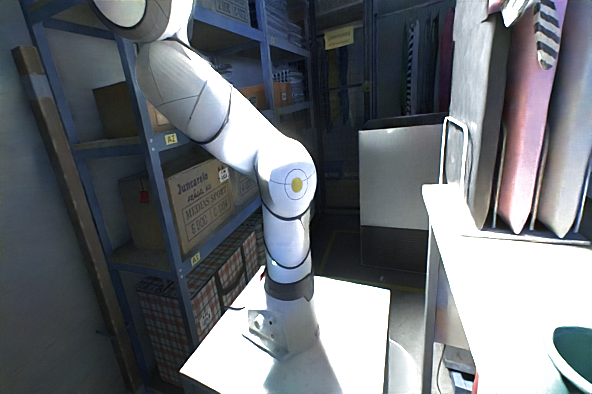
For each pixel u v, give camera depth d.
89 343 1.062
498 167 0.563
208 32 1.305
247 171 0.533
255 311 0.609
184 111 0.414
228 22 1.200
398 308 1.571
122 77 1.175
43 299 0.924
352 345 0.568
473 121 0.534
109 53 1.122
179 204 0.977
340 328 0.613
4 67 0.829
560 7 0.424
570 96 0.453
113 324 1.041
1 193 0.825
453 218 0.623
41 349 0.922
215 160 1.192
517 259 0.474
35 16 0.847
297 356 0.563
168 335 1.142
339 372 0.517
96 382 1.091
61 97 0.936
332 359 0.545
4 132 0.830
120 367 1.120
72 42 0.997
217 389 0.522
